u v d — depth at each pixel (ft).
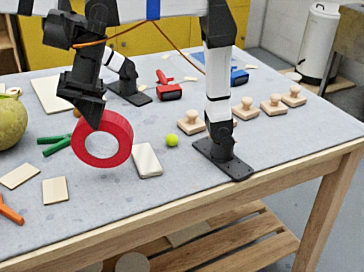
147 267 4.216
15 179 2.921
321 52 9.503
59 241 2.520
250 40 13.473
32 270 2.652
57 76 4.453
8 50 9.671
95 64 2.444
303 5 11.440
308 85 10.096
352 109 8.732
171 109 4.002
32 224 2.584
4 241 2.453
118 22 2.303
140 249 4.927
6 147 3.168
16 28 9.507
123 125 2.704
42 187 2.897
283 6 12.226
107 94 4.219
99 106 2.544
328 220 4.507
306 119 3.944
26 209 2.698
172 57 5.228
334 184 4.169
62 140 3.321
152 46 9.576
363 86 9.809
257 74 4.863
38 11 2.969
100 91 2.494
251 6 12.678
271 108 3.955
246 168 3.147
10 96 3.108
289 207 6.834
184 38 9.912
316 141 3.601
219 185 3.058
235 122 3.702
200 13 2.379
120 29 8.916
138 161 3.102
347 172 4.052
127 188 2.923
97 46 2.388
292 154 3.405
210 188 3.022
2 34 9.126
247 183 3.157
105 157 2.830
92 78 2.482
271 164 3.267
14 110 3.056
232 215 5.508
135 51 9.419
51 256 2.494
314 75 9.890
